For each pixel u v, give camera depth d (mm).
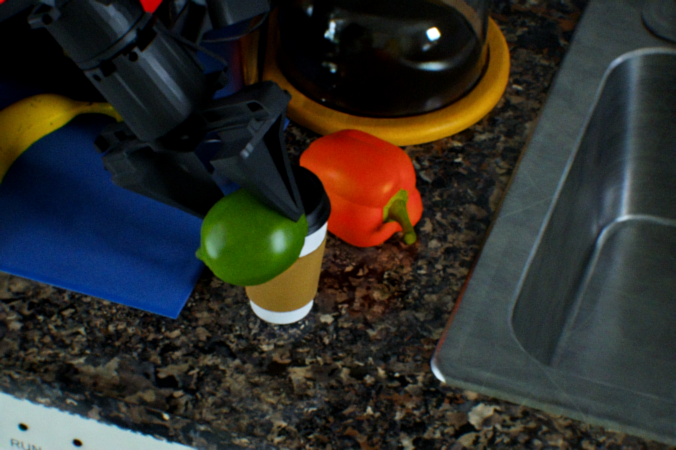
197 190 1307
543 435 1336
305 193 1349
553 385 1365
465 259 1456
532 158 1531
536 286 1491
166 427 1358
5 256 1449
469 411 1351
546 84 1601
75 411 1382
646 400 1357
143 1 1212
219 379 1370
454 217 1488
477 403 1356
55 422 1471
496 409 1353
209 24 1262
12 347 1389
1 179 1489
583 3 1678
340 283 1437
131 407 1357
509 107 1580
